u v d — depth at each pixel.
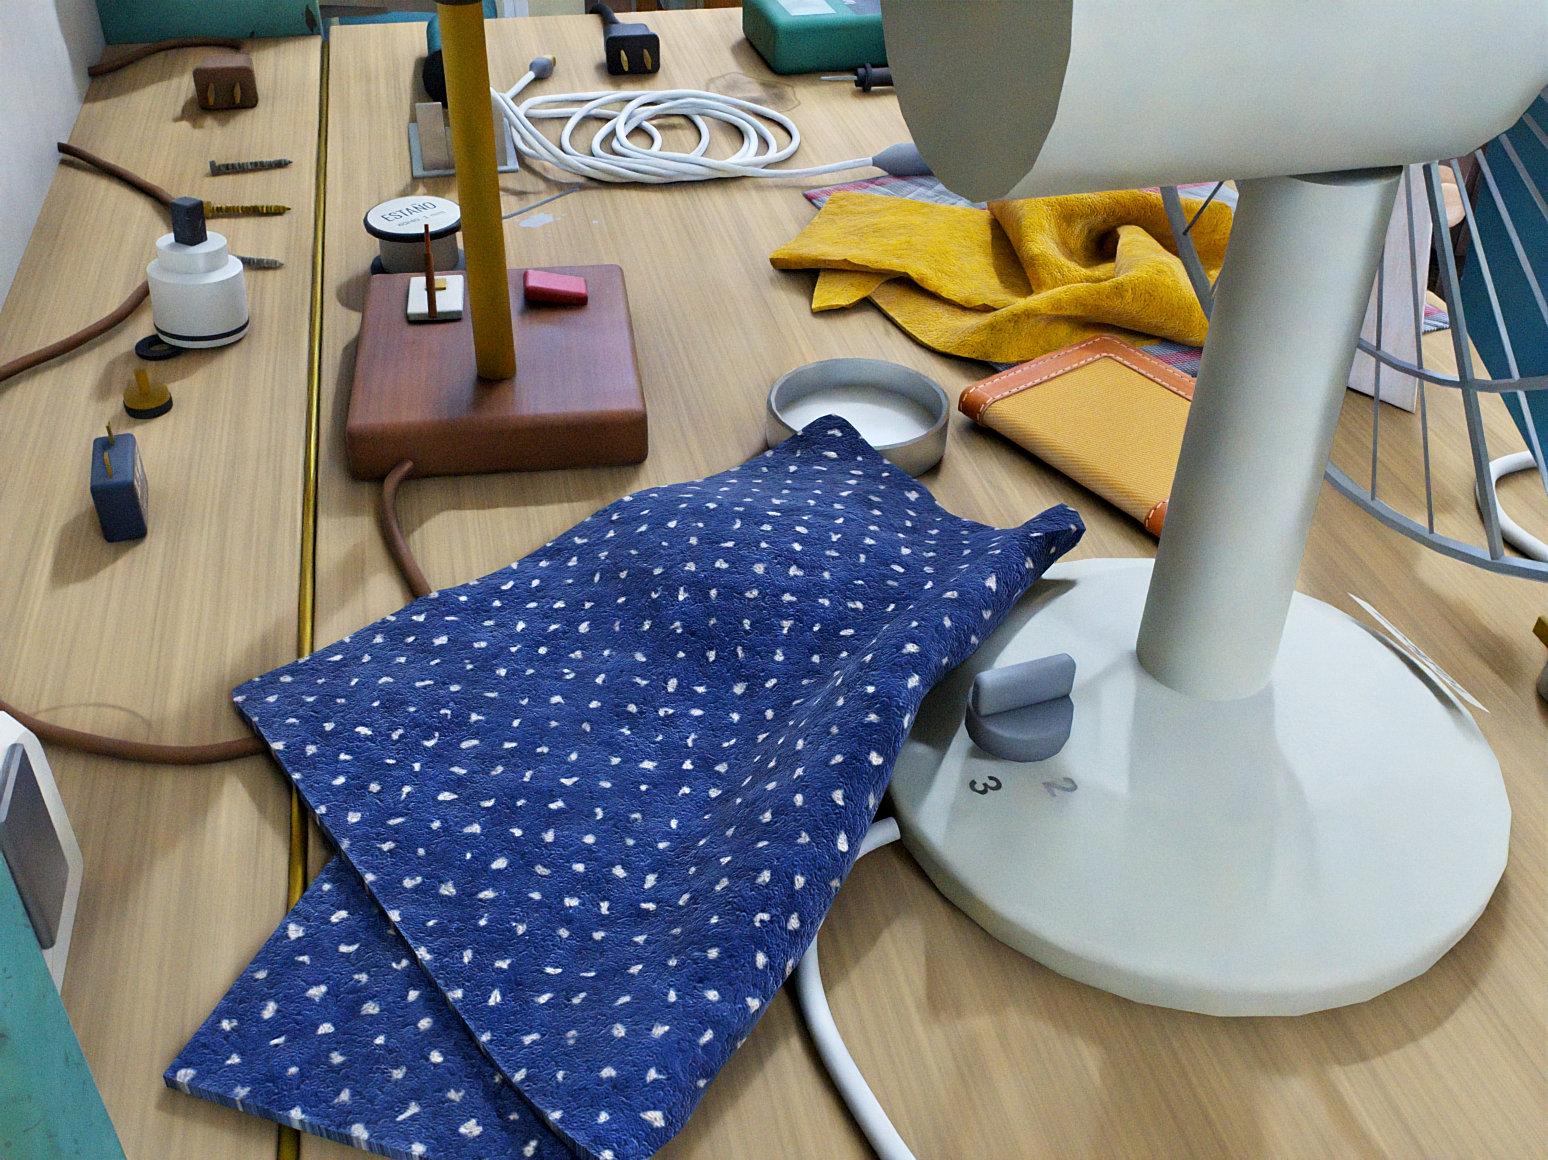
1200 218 0.651
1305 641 0.396
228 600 0.460
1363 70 0.251
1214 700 0.371
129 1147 0.313
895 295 0.627
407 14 3.283
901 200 0.675
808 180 0.732
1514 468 0.530
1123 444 0.521
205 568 0.473
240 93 0.787
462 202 0.490
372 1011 0.336
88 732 0.413
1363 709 0.378
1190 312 0.580
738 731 0.403
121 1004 0.342
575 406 0.513
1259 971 0.338
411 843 0.371
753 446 0.537
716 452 0.533
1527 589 0.478
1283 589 0.356
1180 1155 0.317
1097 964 0.344
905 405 0.552
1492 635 0.459
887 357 0.592
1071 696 0.379
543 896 0.359
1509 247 0.318
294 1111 0.316
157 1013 0.340
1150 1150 0.317
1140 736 0.366
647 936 0.348
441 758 0.395
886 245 0.637
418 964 0.347
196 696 0.425
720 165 0.721
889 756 0.364
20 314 0.606
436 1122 0.314
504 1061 0.321
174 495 0.505
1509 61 0.260
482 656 0.428
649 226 0.686
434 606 0.445
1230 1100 0.327
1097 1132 0.321
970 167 0.269
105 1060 0.330
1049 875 0.353
